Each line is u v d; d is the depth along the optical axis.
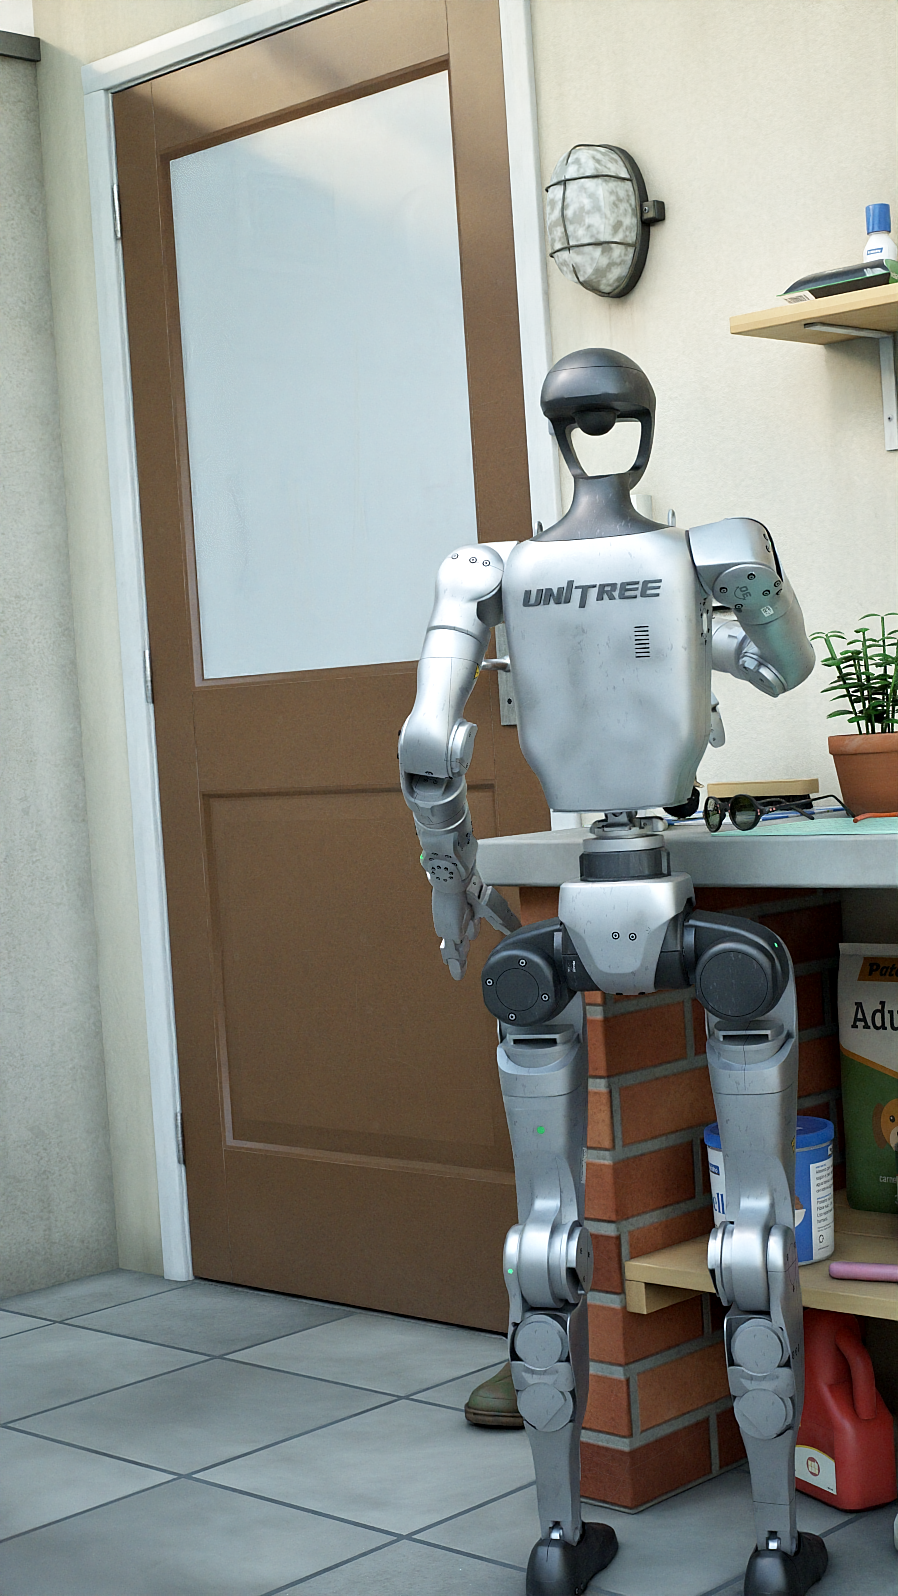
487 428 3.469
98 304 4.051
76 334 4.121
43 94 4.140
